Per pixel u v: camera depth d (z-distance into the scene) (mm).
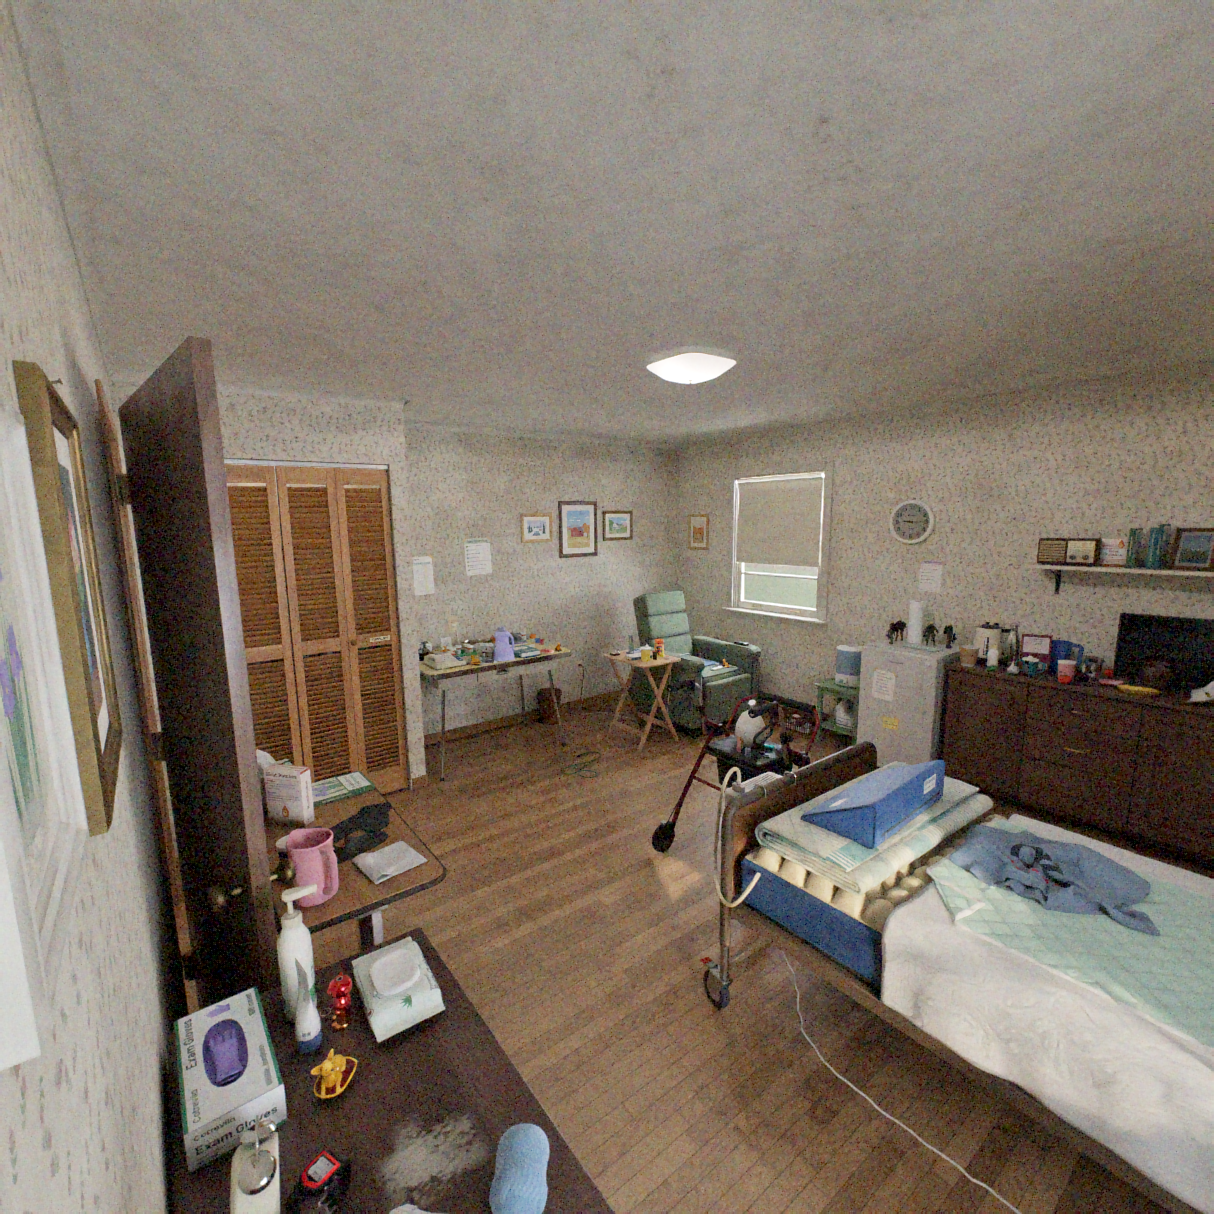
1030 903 1587
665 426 4634
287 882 1308
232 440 3009
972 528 3796
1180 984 1308
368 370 2789
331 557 3396
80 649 533
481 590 4697
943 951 1432
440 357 2587
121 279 1719
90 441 1200
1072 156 1196
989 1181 1526
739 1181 1535
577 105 1026
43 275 778
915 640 3974
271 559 3213
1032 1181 1524
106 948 575
